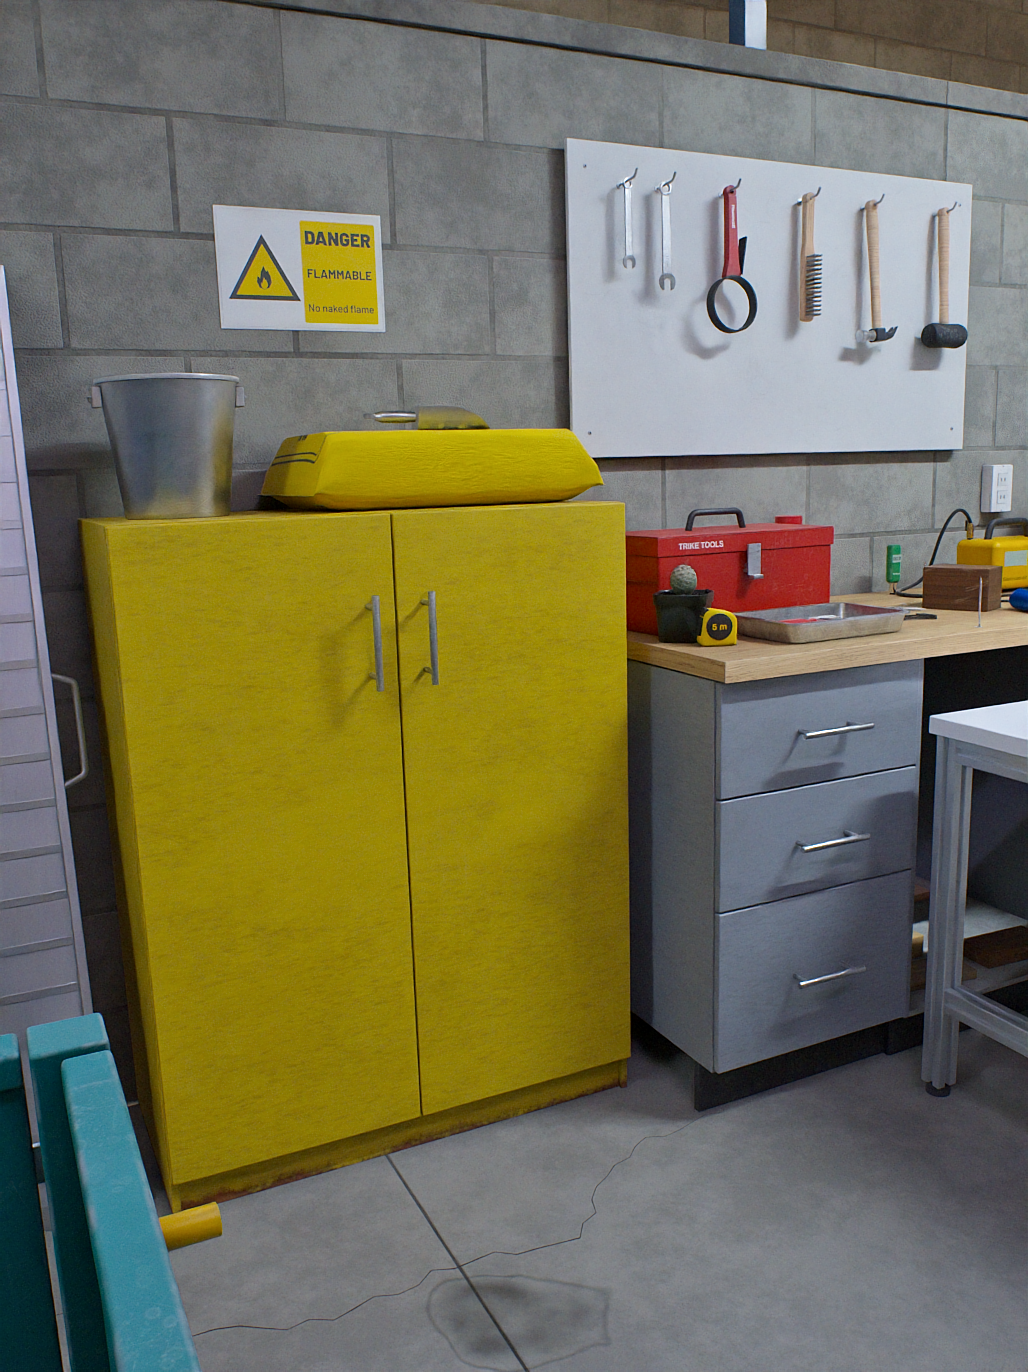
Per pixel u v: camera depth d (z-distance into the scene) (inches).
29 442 75.94
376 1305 64.59
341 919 73.49
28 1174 25.32
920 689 83.04
